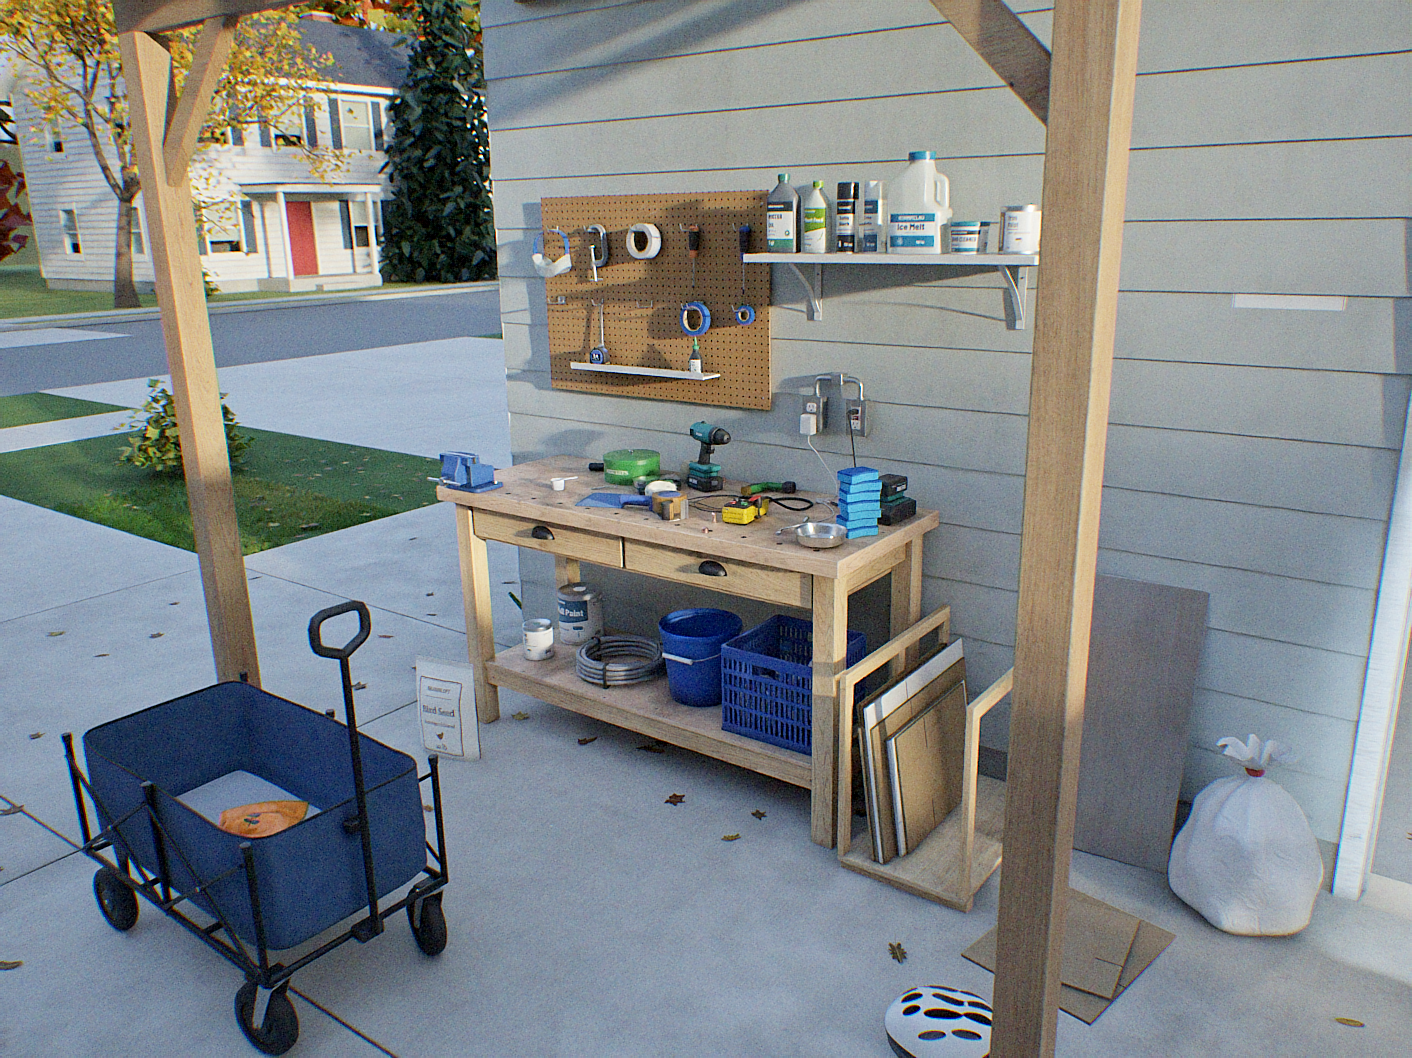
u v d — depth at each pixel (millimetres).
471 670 3687
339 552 6171
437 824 2651
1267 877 2697
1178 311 2840
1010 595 3307
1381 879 2995
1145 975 2647
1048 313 1570
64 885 3094
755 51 3389
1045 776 1744
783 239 3304
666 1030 2499
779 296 3542
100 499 7479
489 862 3165
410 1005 2594
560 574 4292
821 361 3505
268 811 2787
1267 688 2925
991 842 3121
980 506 3294
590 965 2721
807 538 2979
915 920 2869
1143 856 3073
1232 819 2740
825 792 3156
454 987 2652
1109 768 3108
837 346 3460
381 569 5854
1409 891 2941
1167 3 2692
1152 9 2714
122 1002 2623
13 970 2744
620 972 2694
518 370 4332
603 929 2857
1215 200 2727
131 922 2850
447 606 5273
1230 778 2840
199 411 3054
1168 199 2790
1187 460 2912
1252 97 2630
